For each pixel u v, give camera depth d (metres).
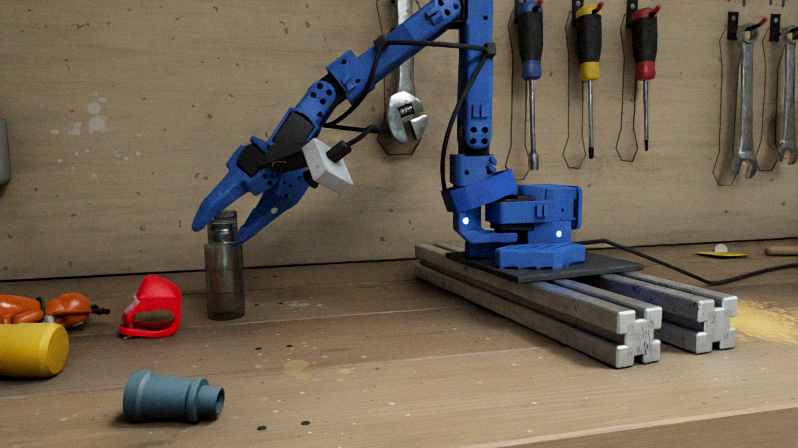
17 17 0.700
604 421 0.332
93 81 0.726
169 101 0.749
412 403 0.359
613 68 0.888
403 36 0.517
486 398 0.365
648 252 0.881
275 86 0.777
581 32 0.828
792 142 0.928
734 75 0.939
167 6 0.737
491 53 0.511
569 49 0.868
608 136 0.899
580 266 0.539
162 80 0.745
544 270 0.523
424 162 0.836
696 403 0.354
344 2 0.786
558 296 0.465
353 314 0.561
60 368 0.414
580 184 0.897
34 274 0.735
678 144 0.929
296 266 0.804
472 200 0.536
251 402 0.363
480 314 0.554
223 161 0.772
